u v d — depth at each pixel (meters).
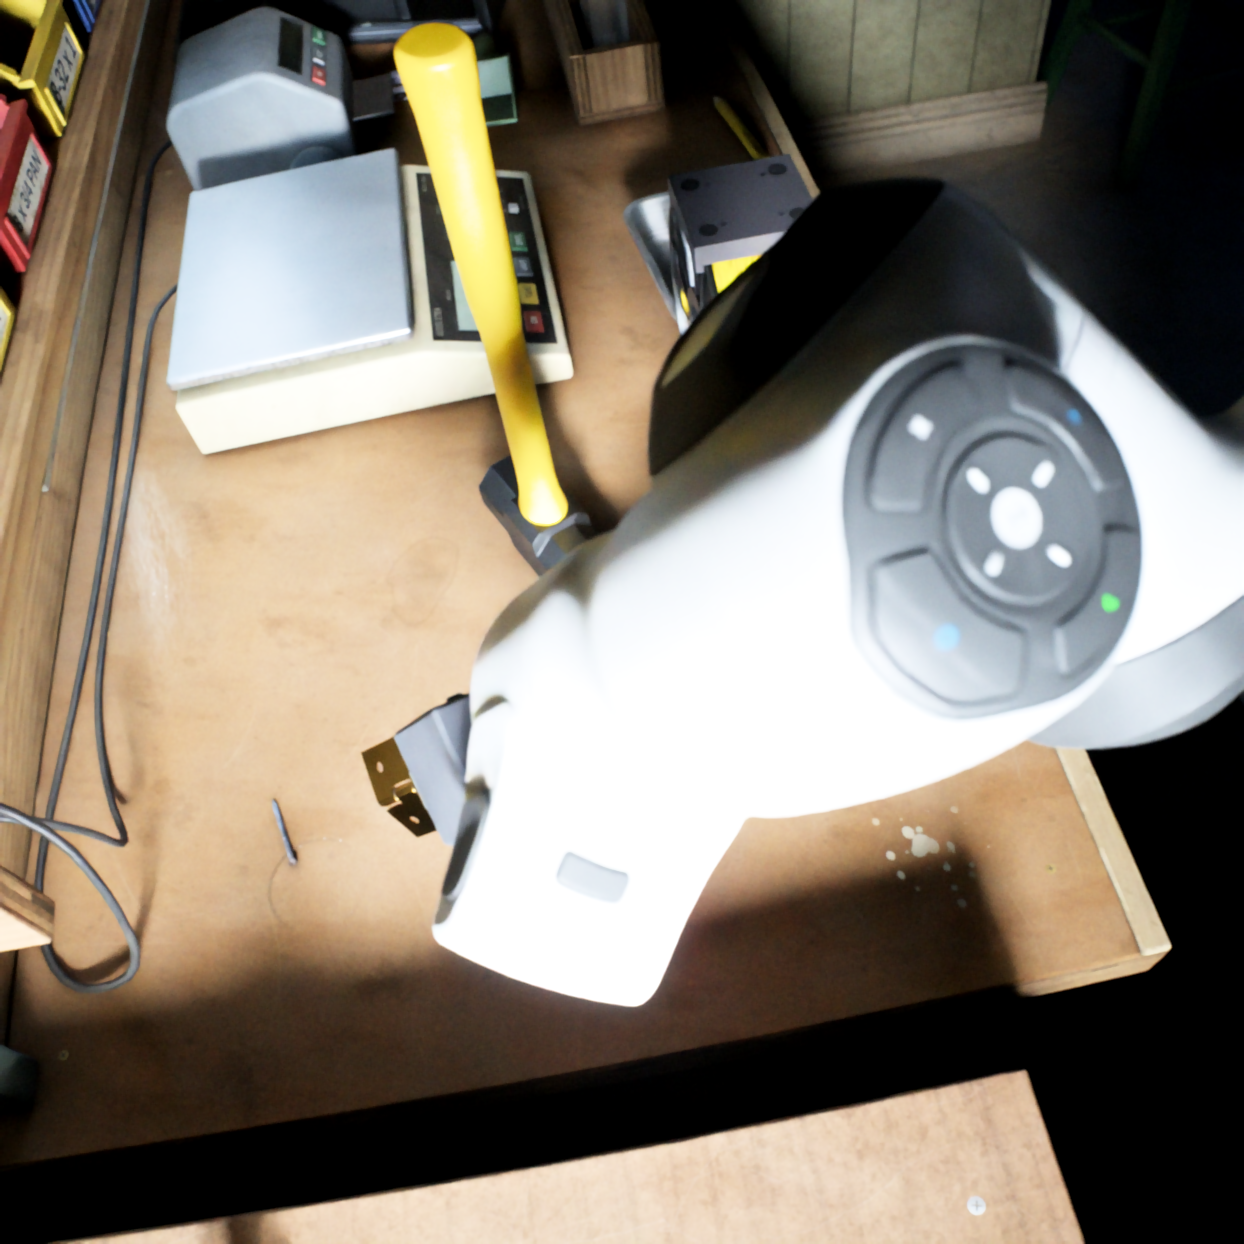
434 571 0.793
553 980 0.296
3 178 0.477
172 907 0.670
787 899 0.630
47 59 0.551
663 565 0.222
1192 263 2.180
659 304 0.927
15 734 0.715
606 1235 0.454
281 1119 0.591
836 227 0.256
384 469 0.856
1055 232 2.276
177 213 1.097
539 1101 1.243
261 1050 0.614
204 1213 0.941
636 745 0.248
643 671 0.231
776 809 0.245
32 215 0.503
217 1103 0.600
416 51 0.469
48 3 0.575
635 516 0.247
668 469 0.272
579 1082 0.608
